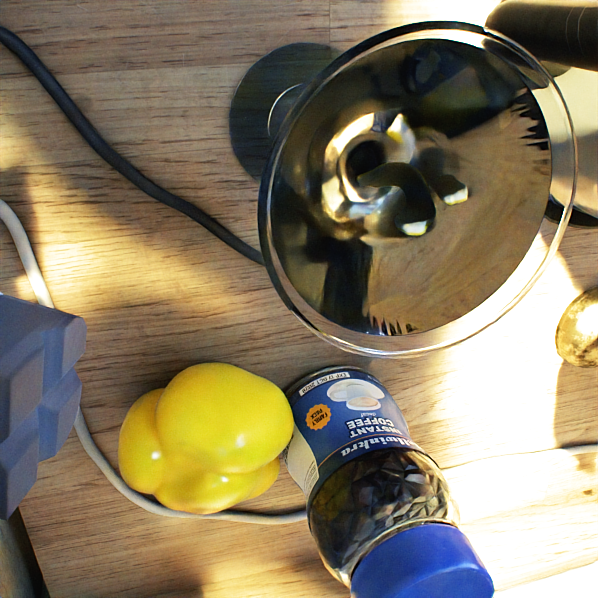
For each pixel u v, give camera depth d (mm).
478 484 496
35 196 305
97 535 413
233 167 326
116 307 343
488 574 276
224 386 326
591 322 423
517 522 512
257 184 334
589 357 435
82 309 338
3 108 283
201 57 297
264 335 378
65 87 286
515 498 518
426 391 434
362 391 371
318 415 360
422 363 422
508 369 447
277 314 374
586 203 324
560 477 523
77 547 413
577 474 528
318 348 393
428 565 265
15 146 292
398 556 273
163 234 332
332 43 311
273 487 436
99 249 326
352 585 289
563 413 486
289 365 393
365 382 382
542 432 489
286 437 342
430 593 269
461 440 467
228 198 333
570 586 467
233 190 332
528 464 502
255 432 316
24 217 308
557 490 530
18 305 65
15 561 424
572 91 286
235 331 371
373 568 277
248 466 314
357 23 310
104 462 380
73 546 411
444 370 430
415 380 427
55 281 327
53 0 268
